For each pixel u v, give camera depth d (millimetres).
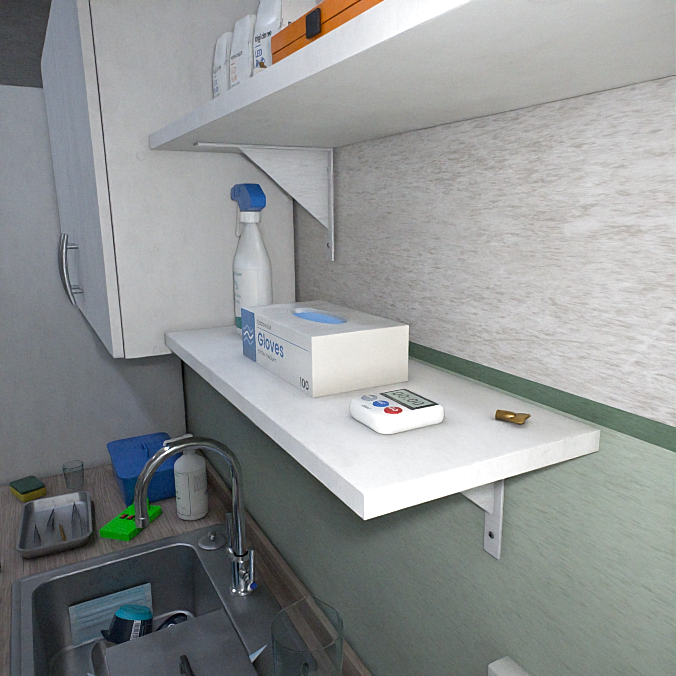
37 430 1763
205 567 1320
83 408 1813
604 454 518
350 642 1029
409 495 418
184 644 811
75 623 1317
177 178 917
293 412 559
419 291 733
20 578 1290
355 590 989
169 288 943
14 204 1628
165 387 1923
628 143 467
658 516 480
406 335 642
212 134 703
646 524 490
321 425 525
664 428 466
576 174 512
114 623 1293
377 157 783
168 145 817
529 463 473
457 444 479
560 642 591
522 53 351
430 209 696
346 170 860
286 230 1020
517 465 467
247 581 1171
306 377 608
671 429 461
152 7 858
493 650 685
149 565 1389
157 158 898
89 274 1105
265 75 466
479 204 622
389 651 907
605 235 493
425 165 695
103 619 1346
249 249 855
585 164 503
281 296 1039
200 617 864
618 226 482
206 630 837
